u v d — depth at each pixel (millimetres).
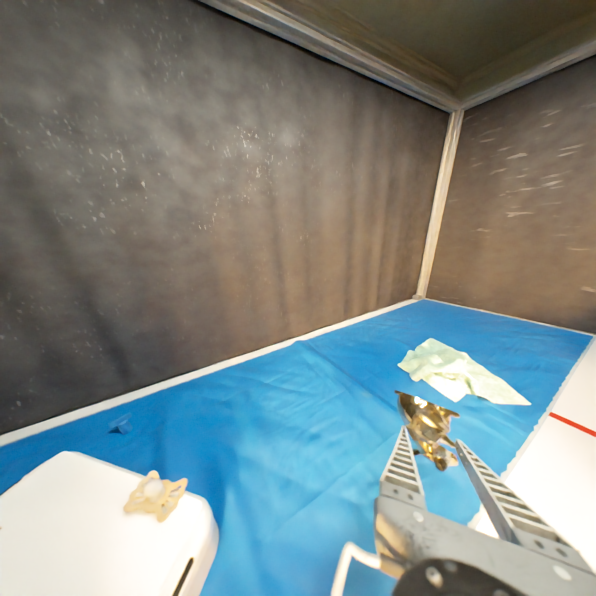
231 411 397
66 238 339
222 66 370
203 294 482
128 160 346
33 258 330
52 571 178
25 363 367
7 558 187
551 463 284
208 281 481
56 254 343
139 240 389
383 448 315
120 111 323
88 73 297
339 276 682
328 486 272
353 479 278
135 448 336
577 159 538
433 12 1190
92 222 351
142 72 324
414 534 129
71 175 322
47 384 393
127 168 348
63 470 258
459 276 832
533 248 647
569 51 487
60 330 374
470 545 124
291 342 639
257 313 572
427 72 1612
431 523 135
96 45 292
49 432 374
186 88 356
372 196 648
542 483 263
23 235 318
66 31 278
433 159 735
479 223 735
